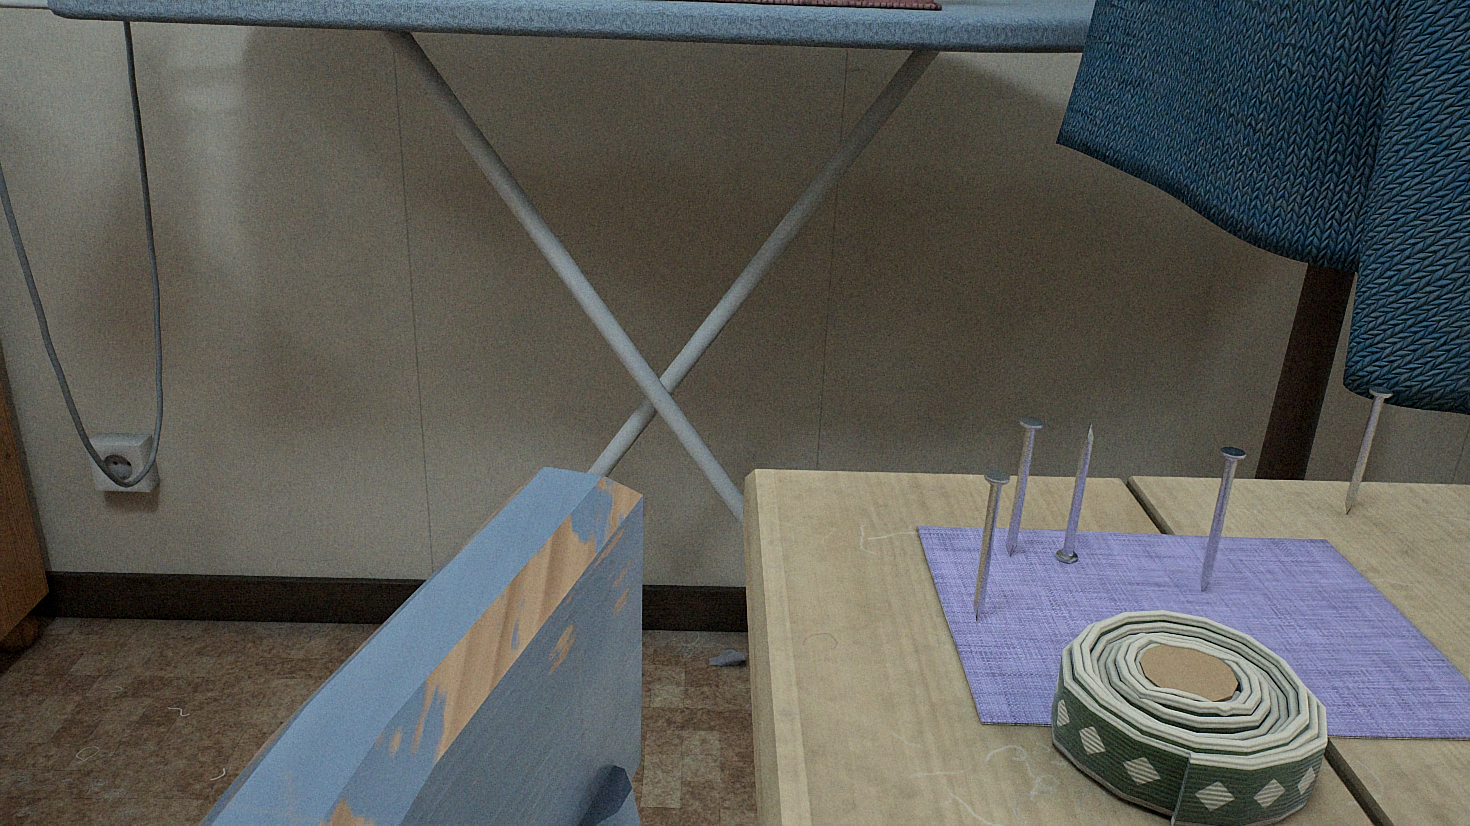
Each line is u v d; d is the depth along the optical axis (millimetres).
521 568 155
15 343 1462
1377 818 288
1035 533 411
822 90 1356
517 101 1355
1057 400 1518
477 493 1557
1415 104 462
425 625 142
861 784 289
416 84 1346
